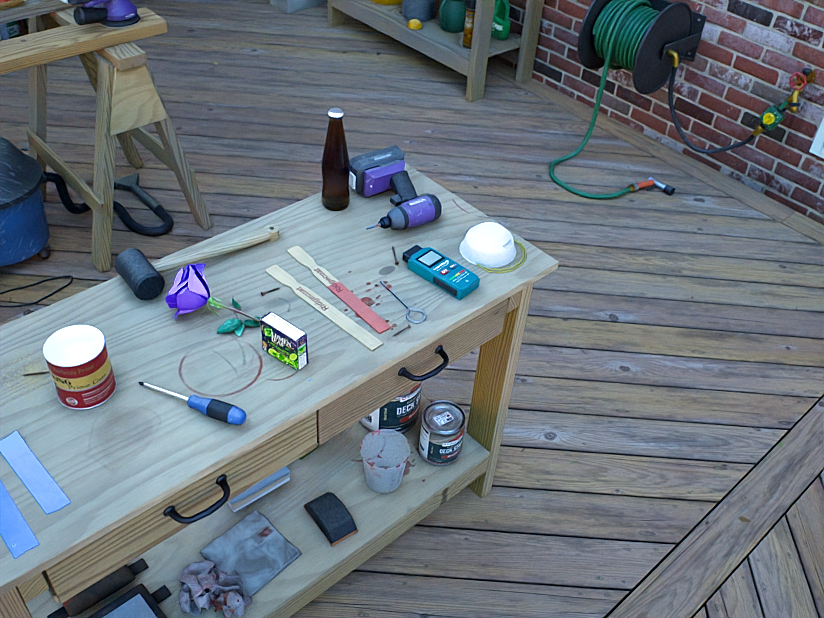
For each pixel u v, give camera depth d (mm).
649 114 3750
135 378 1348
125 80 2433
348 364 1408
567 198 3333
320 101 3827
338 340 1451
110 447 1237
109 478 1194
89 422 1271
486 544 2072
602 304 2831
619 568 2043
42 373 1337
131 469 1209
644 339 2708
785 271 3054
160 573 1729
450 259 1607
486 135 3685
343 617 1894
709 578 2036
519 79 4104
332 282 1567
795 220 3330
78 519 1137
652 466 2300
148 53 4109
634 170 3542
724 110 3450
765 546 2118
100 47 2391
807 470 2323
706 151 3408
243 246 1613
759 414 2481
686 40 3315
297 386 1360
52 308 1463
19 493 1162
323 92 3898
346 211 1757
